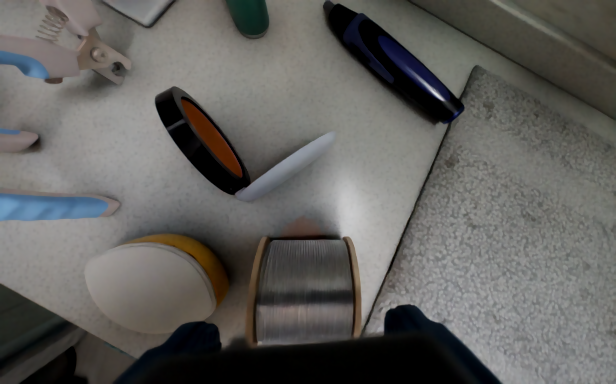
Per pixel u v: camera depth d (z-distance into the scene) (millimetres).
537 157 201
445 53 216
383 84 202
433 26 221
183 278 129
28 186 153
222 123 177
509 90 211
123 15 185
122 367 798
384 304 161
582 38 188
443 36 220
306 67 196
